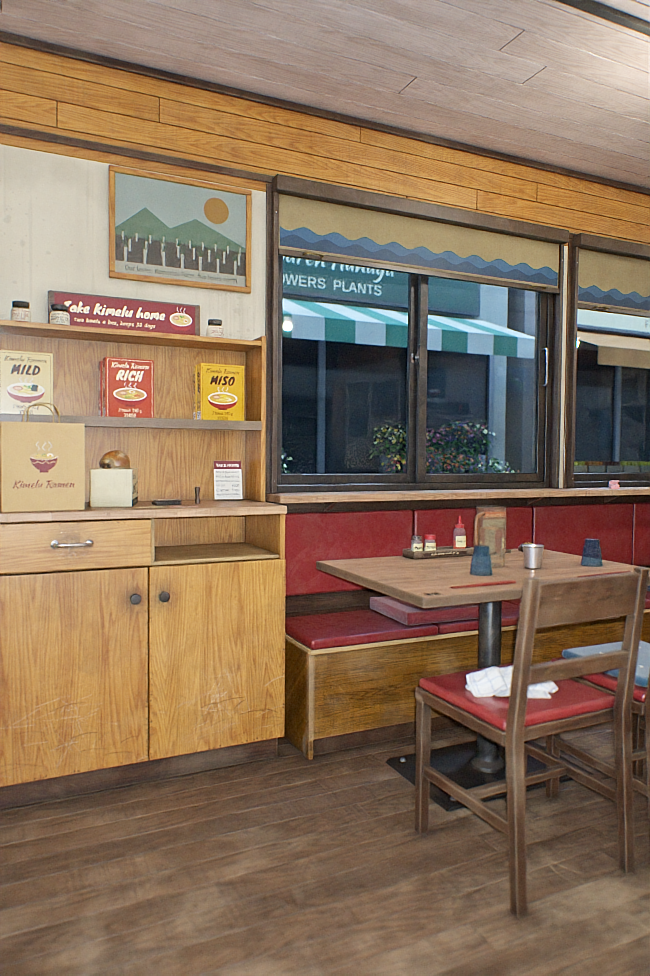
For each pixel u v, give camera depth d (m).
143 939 1.553
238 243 2.753
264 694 2.422
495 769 2.361
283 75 2.622
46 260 2.464
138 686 2.235
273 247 2.790
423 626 2.657
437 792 2.219
